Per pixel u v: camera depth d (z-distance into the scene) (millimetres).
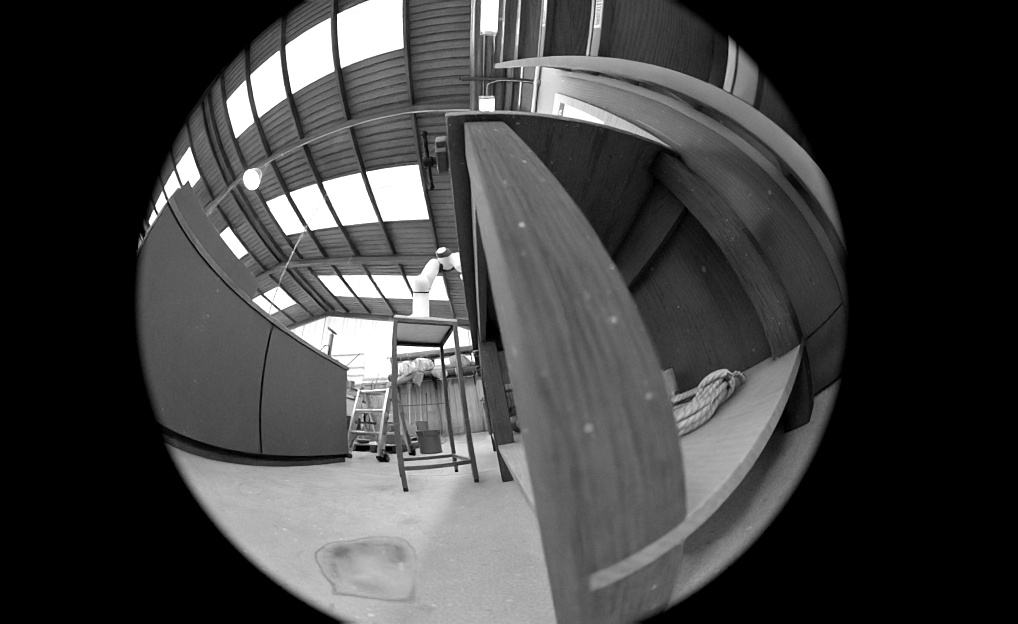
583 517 69
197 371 260
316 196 4147
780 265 198
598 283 147
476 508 512
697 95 93
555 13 215
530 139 436
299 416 932
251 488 198
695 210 391
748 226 287
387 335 9147
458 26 1402
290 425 817
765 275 211
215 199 2290
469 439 965
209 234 365
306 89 1710
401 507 501
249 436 462
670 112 391
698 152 371
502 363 1479
